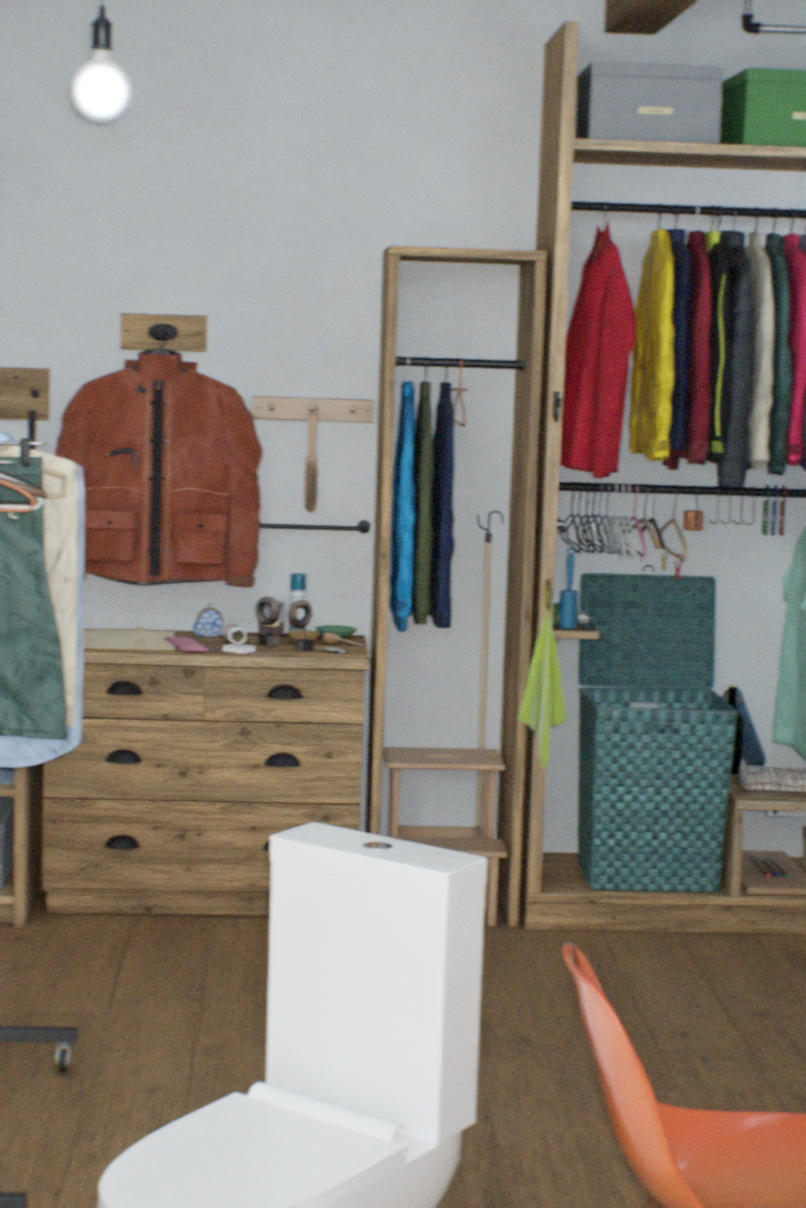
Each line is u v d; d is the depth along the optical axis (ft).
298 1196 9.991
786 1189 10.235
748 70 18.413
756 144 18.526
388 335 18.524
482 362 19.247
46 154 19.574
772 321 18.627
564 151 18.271
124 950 18.252
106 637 19.631
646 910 19.333
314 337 19.954
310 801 19.098
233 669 18.881
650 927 19.359
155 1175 10.181
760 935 19.356
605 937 19.127
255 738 18.985
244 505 19.546
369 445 20.133
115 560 19.441
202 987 17.310
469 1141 14.215
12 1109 14.516
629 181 19.894
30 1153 13.765
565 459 19.939
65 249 19.711
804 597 18.897
